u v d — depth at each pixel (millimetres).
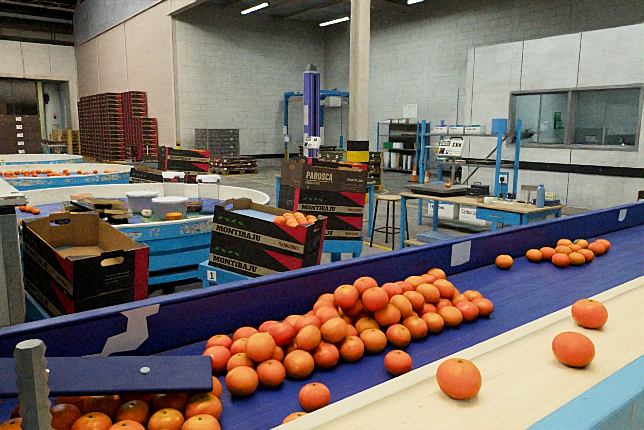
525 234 1870
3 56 24613
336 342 1005
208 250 2932
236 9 17381
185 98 16729
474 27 14415
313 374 967
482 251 1718
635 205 2431
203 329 1116
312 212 3210
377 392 675
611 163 7898
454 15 14909
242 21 17577
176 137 16765
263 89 18446
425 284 1242
